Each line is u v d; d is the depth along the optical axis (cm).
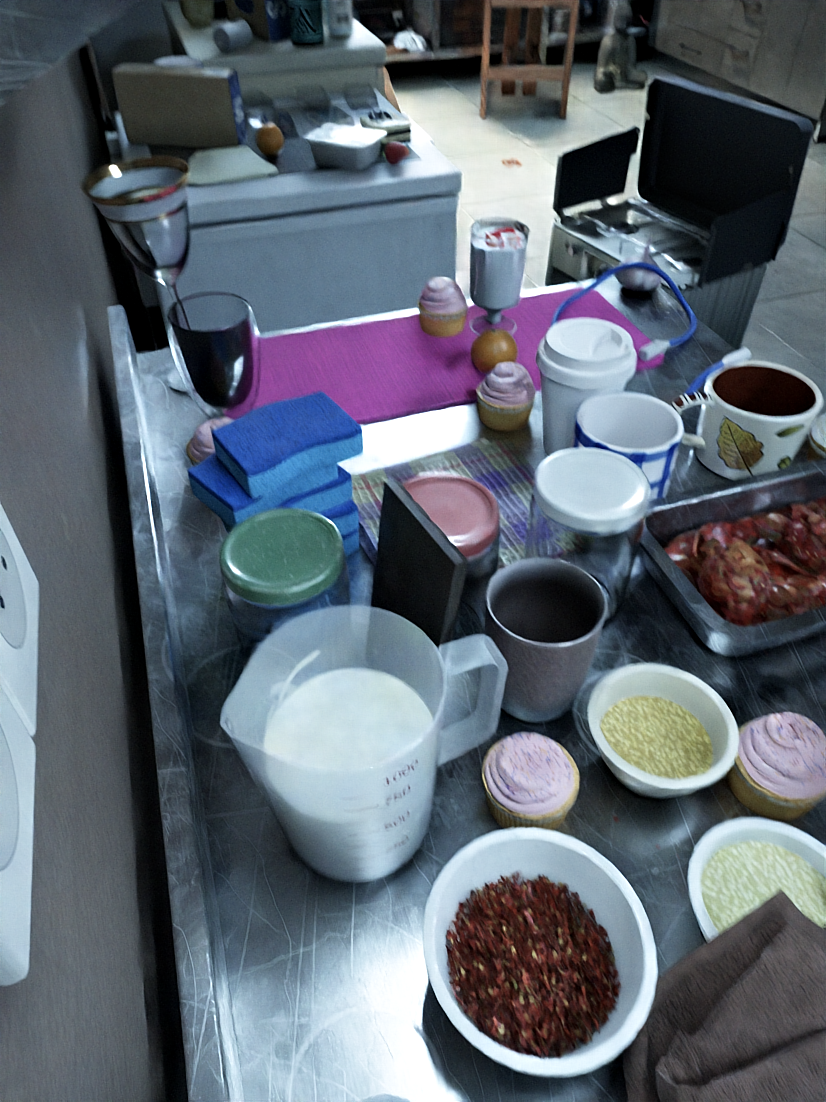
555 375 72.0
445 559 46.2
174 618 63.4
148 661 54.9
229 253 139.7
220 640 63.9
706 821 52.7
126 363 83.0
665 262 209.7
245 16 182.8
